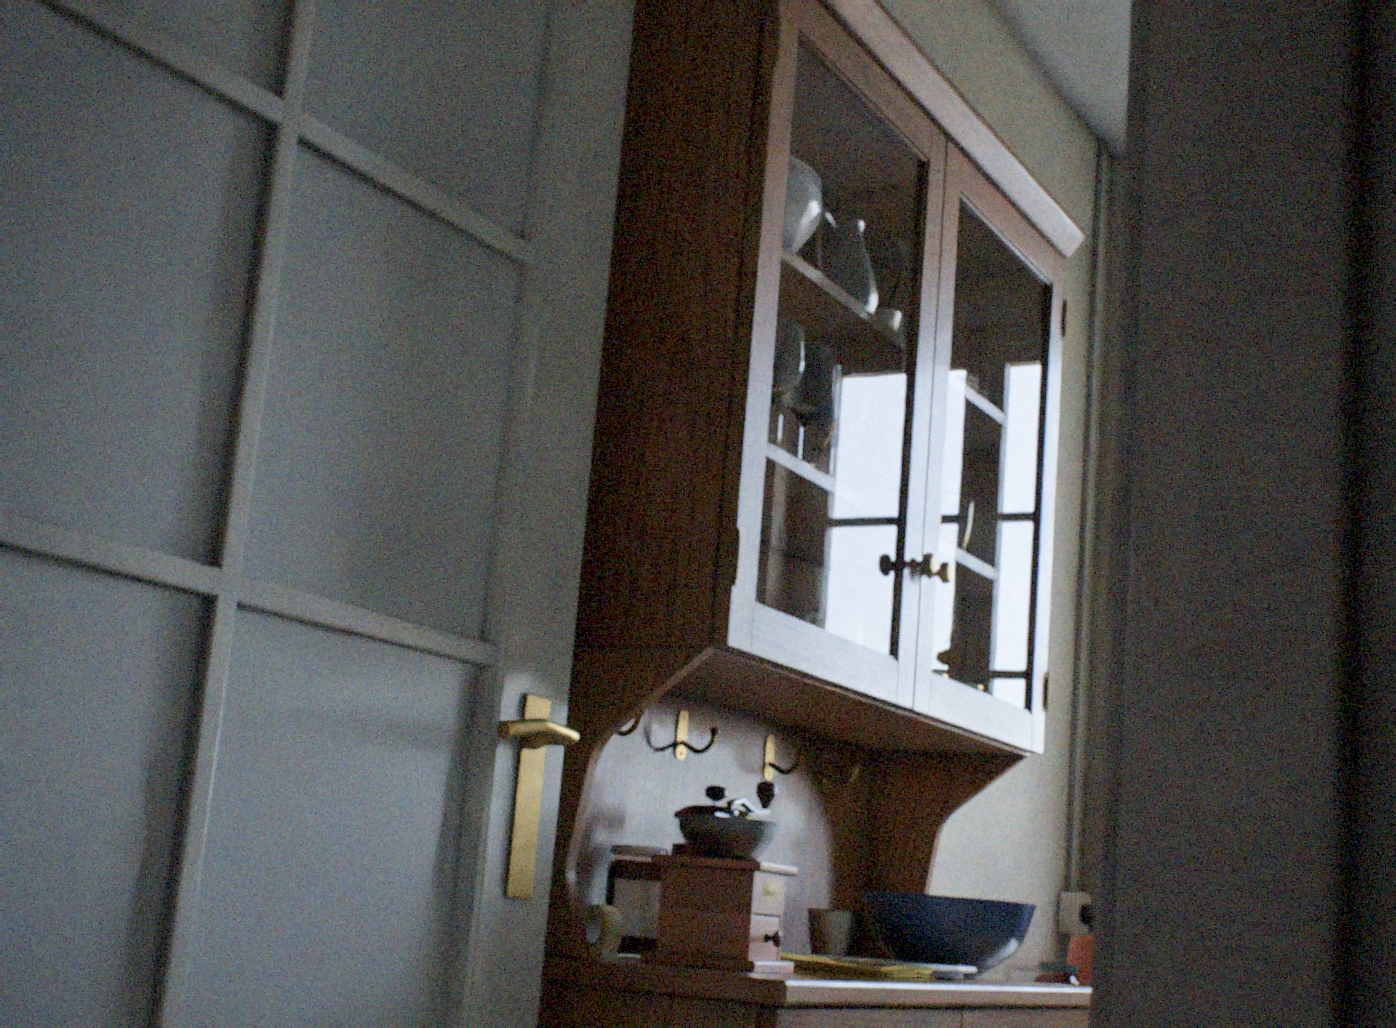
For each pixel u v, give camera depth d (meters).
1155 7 0.600
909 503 2.359
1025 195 2.728
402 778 1.722
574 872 1.981
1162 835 0.541
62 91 1.415
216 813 1.526
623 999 1.904
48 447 1.394
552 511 1.902
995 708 2.605
